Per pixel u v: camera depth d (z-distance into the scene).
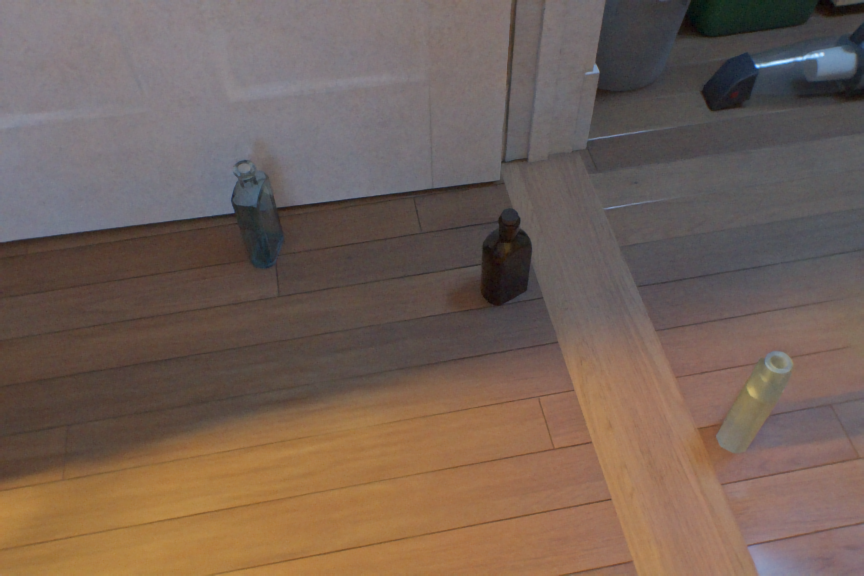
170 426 1.144
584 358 1.193
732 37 1.635
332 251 1.326
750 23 1.623
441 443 1.121
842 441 1.111
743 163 1.427
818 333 1.215
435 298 1.267
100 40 1.086
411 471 1.097
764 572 1.010
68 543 1.048
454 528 1.050
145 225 1.367
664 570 1.009
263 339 1.227
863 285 1.266
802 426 1.126
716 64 1.587
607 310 1.242
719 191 1.390
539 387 1.170
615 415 1.137
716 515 1.050
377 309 1.256
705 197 1.381
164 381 1.187
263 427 1.141
